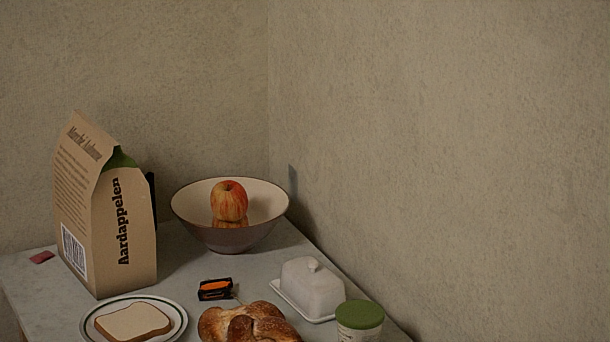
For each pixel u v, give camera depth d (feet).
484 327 5.940
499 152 5.524
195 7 7.520
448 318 6.267
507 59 5.326
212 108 7.865
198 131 7.884
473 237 5.880
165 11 7.435
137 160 7.758
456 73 5.748
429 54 5.952
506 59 5.333
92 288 6.835
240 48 7.785
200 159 7.976
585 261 5.061
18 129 7.292
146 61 7.510
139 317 6.543
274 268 7.220
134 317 6.543
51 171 7.505
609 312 4.970
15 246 7.594
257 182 7.702
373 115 6.642
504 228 5.603
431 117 6.048
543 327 5.450
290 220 8.066
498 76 5.417
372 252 6.974
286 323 6.230
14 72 7.137
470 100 5.675
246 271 7.182
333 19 6.890
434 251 6.276
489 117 5.549
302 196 7.798
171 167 7.897
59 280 7.062
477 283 5.925
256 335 6.199
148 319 6.525
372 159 6.753
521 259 5.517
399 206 6.552
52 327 6.570
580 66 4.851
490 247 5.750
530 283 5.483
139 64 7.496
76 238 6.893
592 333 5.108
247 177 7.730
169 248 7.452
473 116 5.676
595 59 4.754
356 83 6.766
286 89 7.718
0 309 7.722
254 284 7.035
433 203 6.191
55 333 6.513
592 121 4.843
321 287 6.614
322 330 6.562
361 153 6.870
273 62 7.838
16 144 7.324
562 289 5.255
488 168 5.637
